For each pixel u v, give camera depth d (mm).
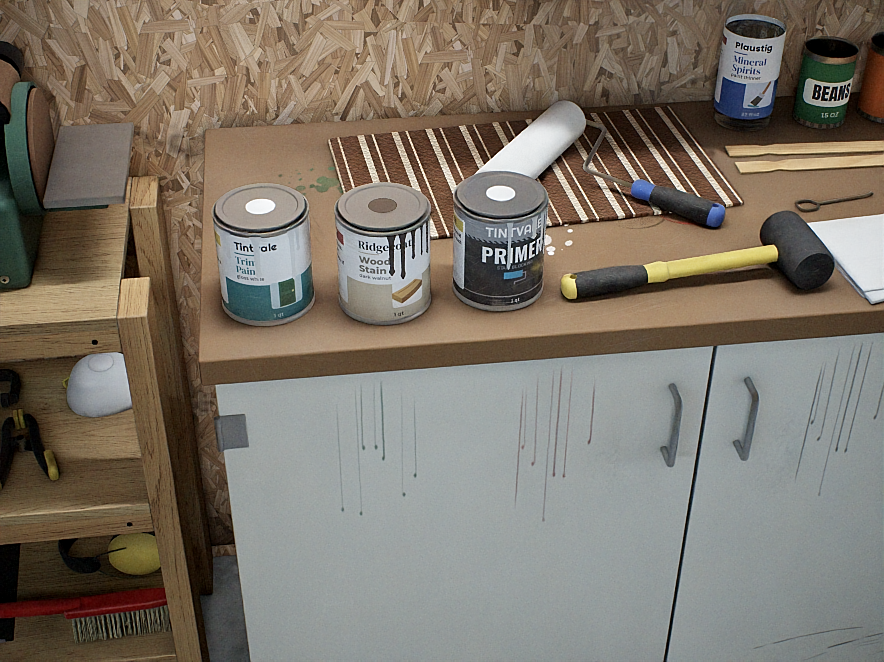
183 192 1960
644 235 1655
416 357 1480
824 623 1896
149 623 2058
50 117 1742
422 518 1665
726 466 1681
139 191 1896
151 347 1681
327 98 1900
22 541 1850
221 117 1896
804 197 1732
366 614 1757
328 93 1896
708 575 1801
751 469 1690
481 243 1472
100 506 1832
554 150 1749
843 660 1954
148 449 1778
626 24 1893
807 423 1655
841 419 1659
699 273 1555
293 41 1842
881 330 1547
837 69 1831
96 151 1722
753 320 1512
